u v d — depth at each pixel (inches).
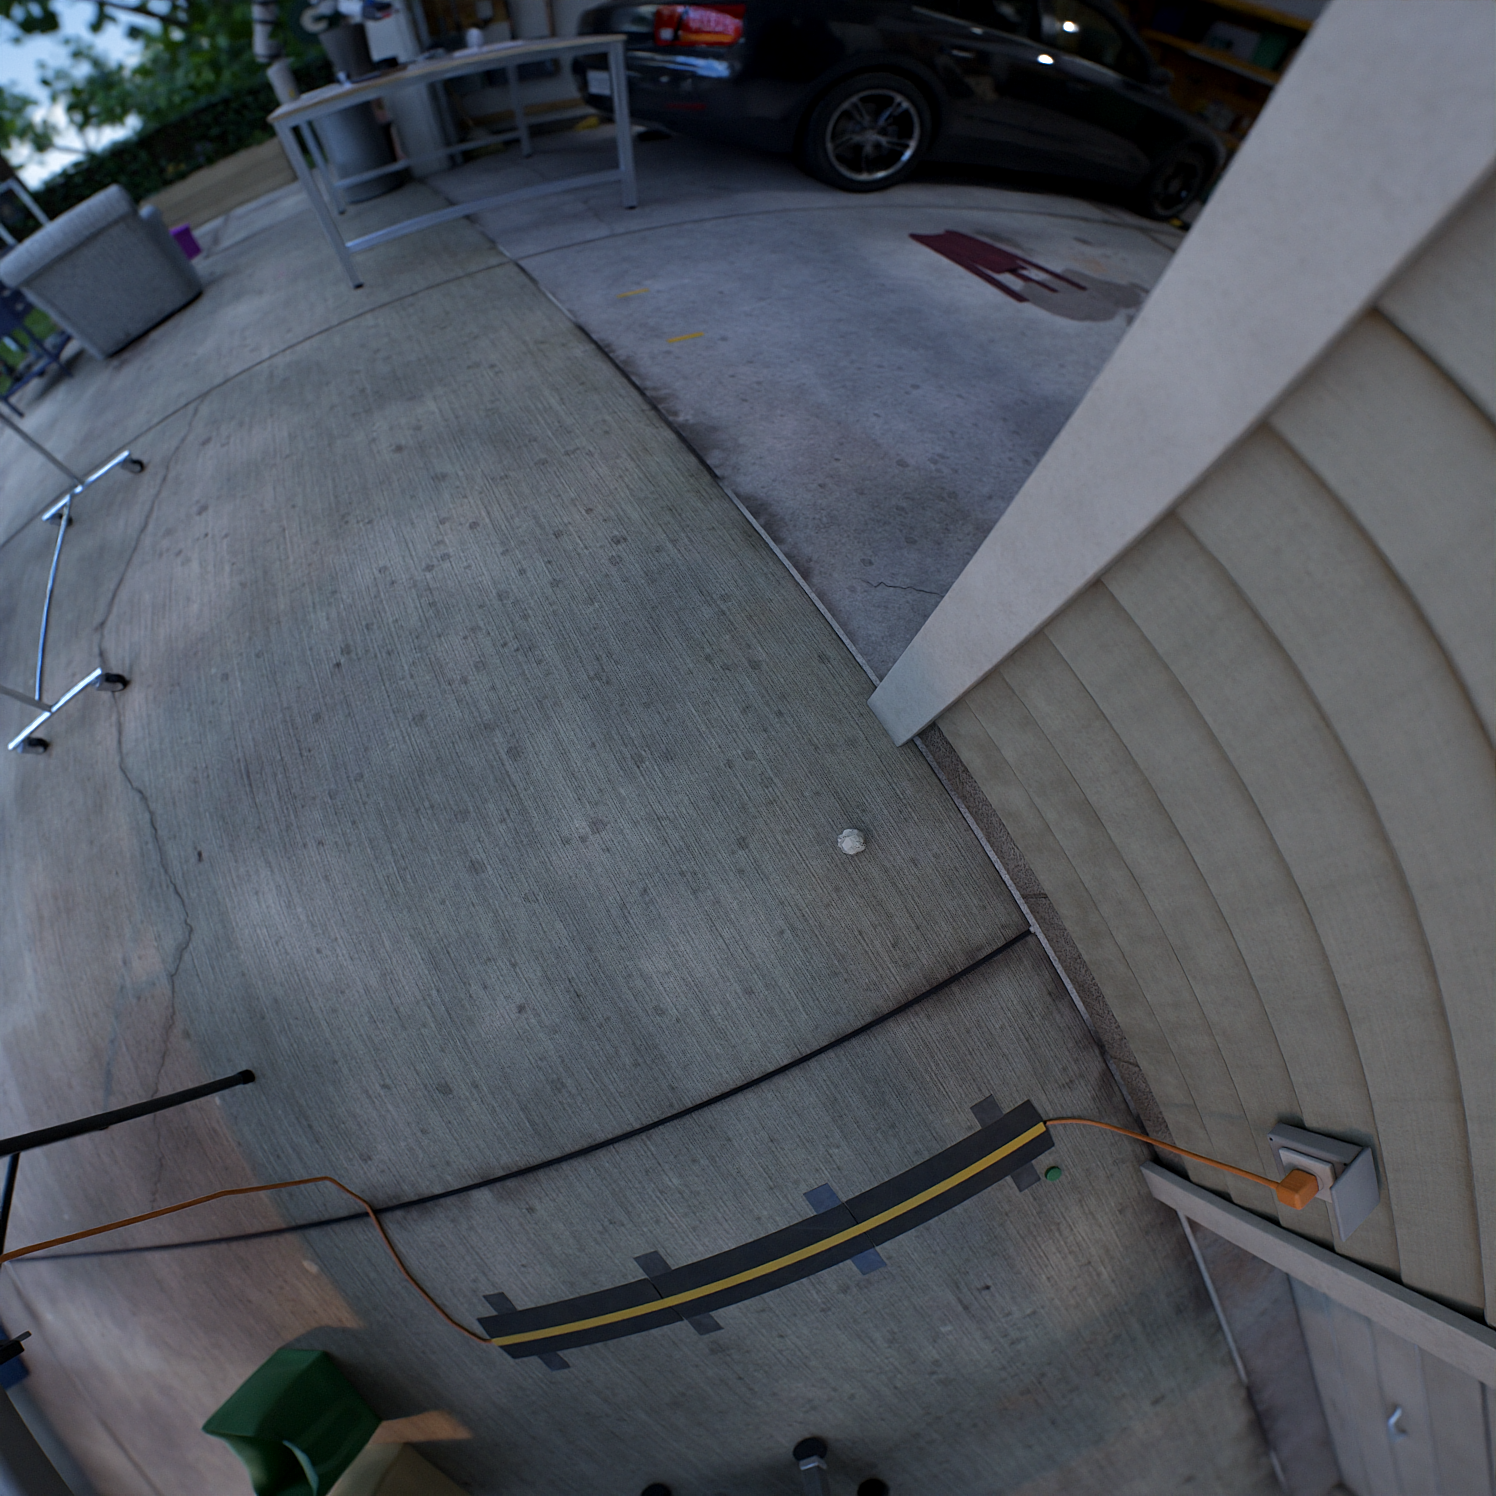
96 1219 24.74
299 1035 33.07
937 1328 27.07
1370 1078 12.11
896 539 45.46
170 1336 21.31
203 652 41.85
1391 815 10.47
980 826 38.21
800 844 38.08
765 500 46.36
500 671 41.36
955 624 26.14
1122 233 79.03
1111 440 13.18
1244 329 7.60
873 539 45.38
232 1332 23.01
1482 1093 7.30
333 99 29.44
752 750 39.89
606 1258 29.24
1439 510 6.40
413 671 41.31
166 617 43.06
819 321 55.63
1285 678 13.01
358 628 42.43
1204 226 6.44
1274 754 14.26
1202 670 15.70
